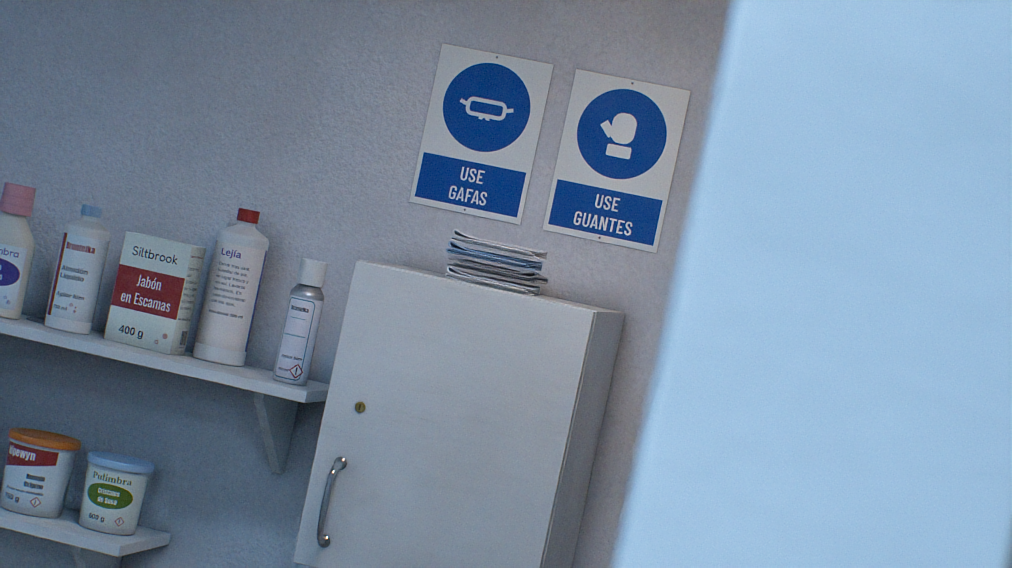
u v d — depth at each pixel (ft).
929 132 0.859
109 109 13.351
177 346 12.804
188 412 13.204
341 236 13.034
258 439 13.110
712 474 0.871
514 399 11.786
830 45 0.866
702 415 0.872
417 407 11.895
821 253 0.865
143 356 12.437
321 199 13.064
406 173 12.961
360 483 11.950
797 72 0.868
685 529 0.873
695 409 0.873
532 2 12.829
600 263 12.712
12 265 12.869
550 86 12.796
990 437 0.853
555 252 12.767
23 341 13.431
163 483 13.226
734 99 0.872
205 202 13.212
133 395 13.278
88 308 12.875
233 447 13.141
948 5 0.858
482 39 12.885
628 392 12.661
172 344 12.742
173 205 13.253
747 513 0.869
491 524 11.797
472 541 11.816
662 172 12.641
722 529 0.870
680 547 0.873
